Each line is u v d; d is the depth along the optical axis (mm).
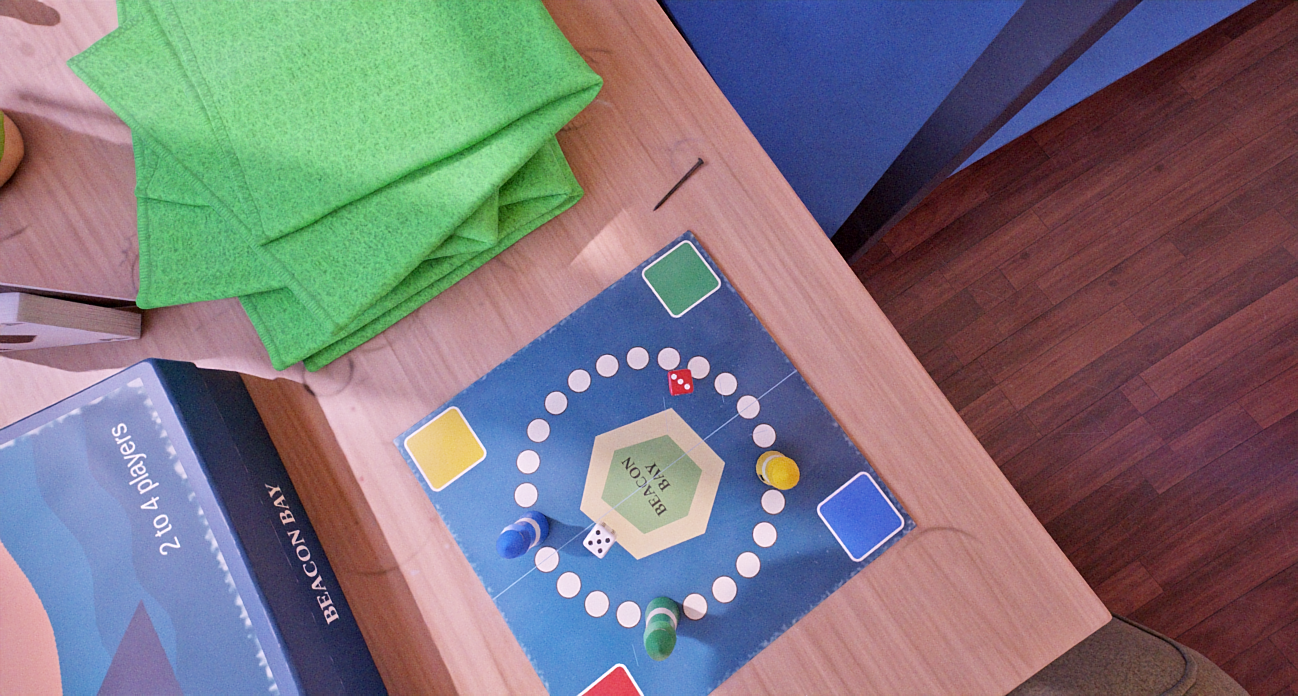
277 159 336
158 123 353
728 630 345
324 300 327
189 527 307
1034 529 355
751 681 344
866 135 951
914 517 357
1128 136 1188
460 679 348
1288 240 1145
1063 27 372
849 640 346
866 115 957
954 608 348
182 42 355
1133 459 1082
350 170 332
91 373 384
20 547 308
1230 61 1208
